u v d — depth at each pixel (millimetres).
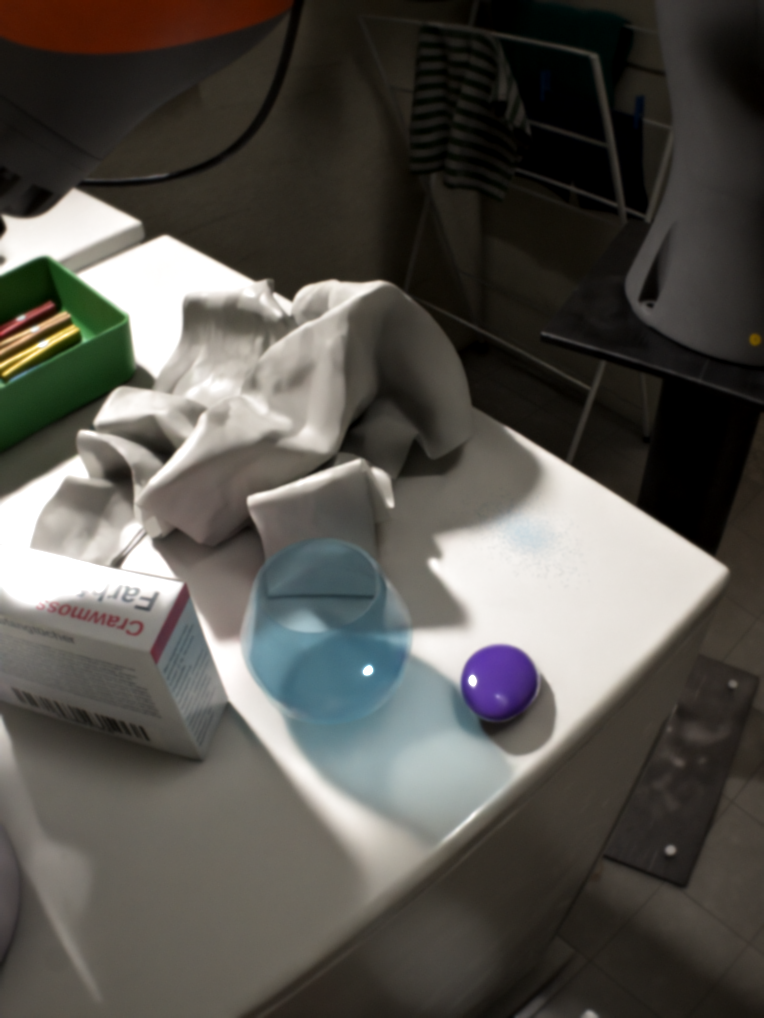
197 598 406
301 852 307
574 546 418
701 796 1292
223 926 283
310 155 1600
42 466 489
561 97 1504
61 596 298
